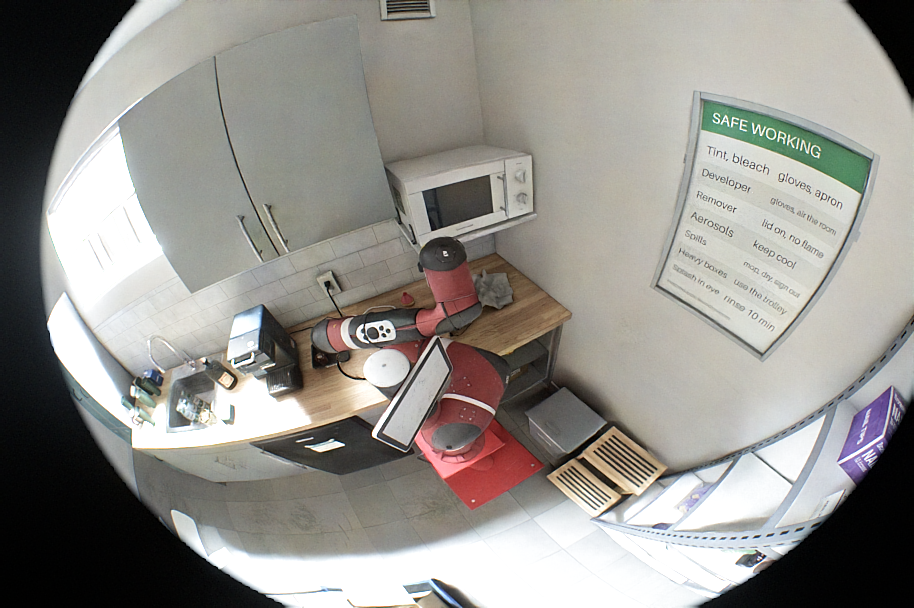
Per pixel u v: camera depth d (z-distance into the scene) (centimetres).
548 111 77.1
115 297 40.3
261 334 72.4
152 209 35.8
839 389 17.6
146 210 34.2
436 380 53.4
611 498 77.9
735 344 48.5
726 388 51.7
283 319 107.6
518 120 91.6
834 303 23.2
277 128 51.2
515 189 94.4
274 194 59.4
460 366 64.7
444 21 78.0
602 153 67.7
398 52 78.6
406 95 90.6
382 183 75.3
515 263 141.4
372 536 68.7
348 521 75.3
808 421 21.9
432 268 51.5
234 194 52.3
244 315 78.5
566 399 115.1
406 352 70.1
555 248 105.7
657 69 41.9
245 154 49.4
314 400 77.6
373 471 112.2
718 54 28.5
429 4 68.5
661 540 24.9
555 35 57.9
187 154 38.1
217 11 26.8
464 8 77.2
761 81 24.4
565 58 60.4
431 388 51.4
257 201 57.3
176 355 73.3
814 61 11.8
